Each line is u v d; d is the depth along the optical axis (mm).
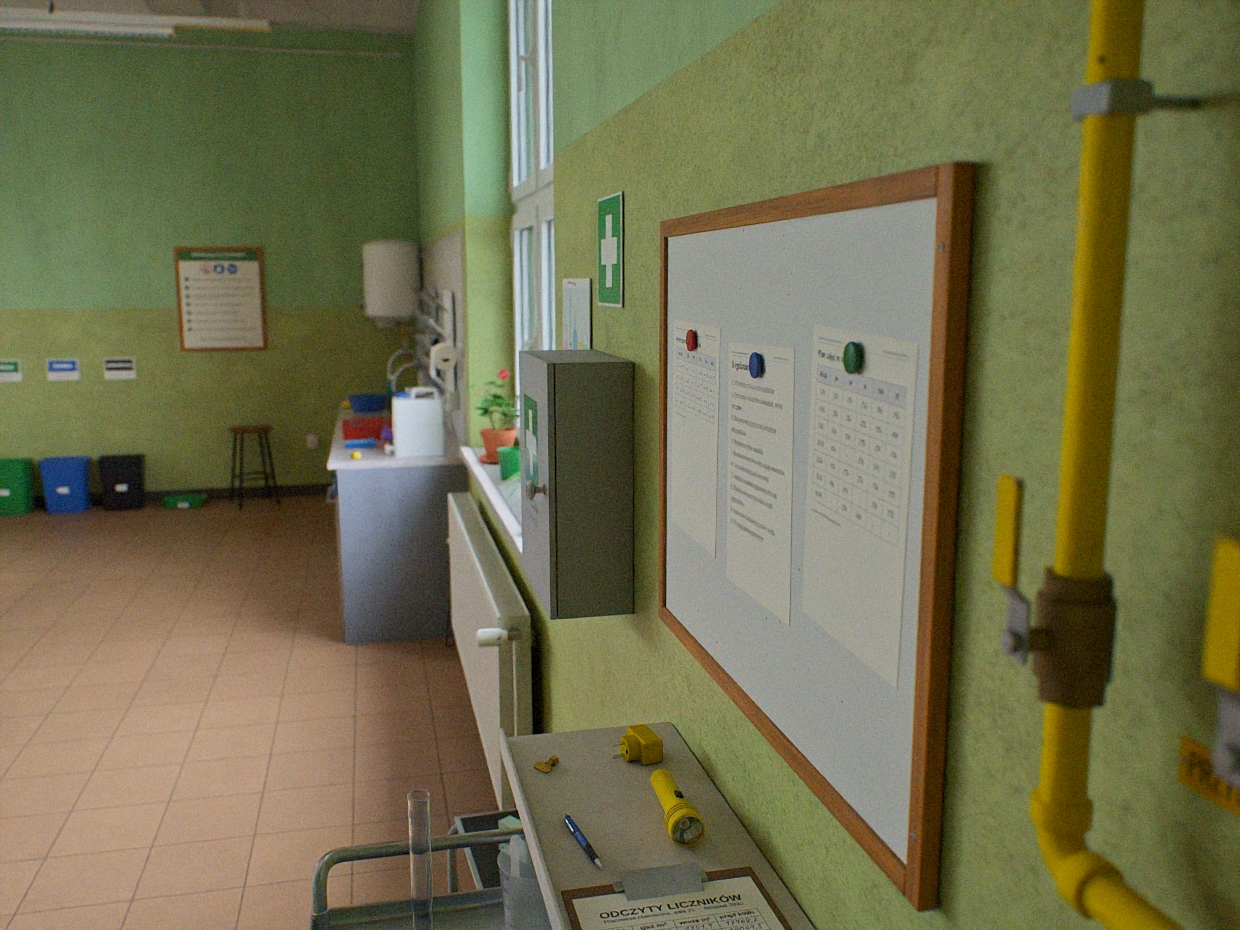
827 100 1049
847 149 1010
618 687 2078
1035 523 746
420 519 5129
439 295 6571
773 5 1174
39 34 7781
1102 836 689
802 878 1193
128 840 3343
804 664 1126
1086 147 582
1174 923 565
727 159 1341
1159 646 632
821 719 1088
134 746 4022
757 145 1238
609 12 1927
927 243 846
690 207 1499
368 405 6889
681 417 1532
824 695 1079
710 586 1433
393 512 5095
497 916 1611
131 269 8170
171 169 8121
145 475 8431
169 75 8015
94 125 7956
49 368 8147
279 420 8592
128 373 8278
